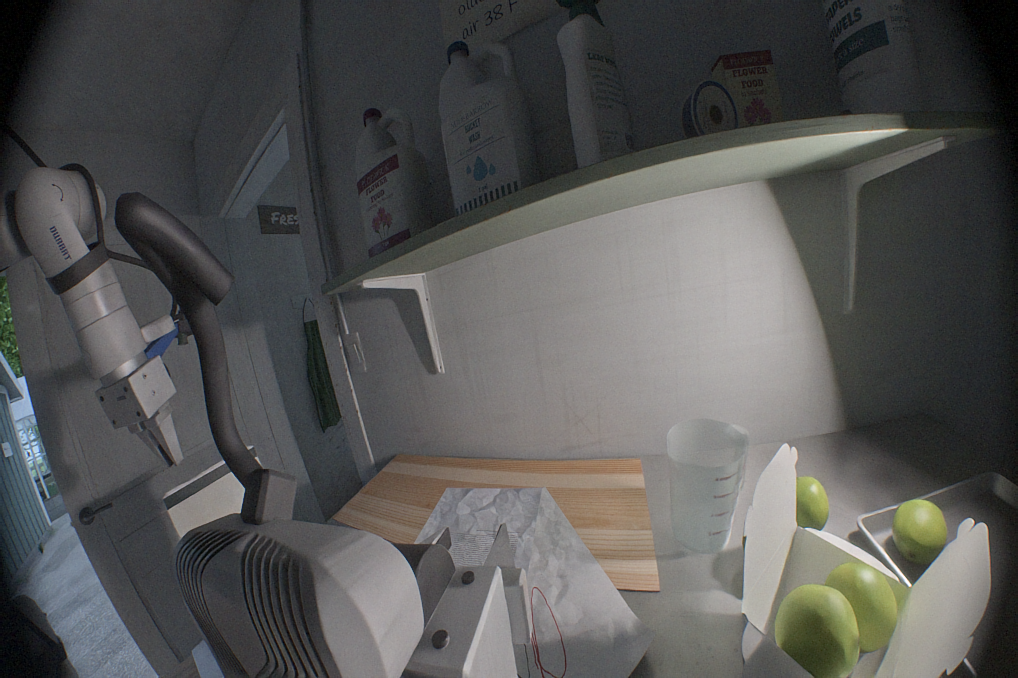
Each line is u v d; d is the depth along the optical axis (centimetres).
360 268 44.6
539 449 66.5
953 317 22.8
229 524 5.4
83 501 45.7
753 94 26.8
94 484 51.0
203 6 61.5
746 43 32.5
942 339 24.8
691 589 28.4
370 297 77.0
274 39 72.3
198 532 5.0
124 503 60.8
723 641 21.7
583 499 49.1
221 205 108.4
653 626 26.4
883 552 16.7
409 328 73.7
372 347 81.2
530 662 26.8
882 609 9.9
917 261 25.8
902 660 6.9
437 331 70.3
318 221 79.7
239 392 120.1
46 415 36.8
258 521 5.4
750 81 26.5
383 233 49.1
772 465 19.1
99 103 55.5
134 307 72.6
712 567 29.7
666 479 47.3
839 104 27.8
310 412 203.7
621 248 49.9
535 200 31.5
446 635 7.4
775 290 40.2
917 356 28.3
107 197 74.4
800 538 20.5
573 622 30.0
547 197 31.0
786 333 40.7
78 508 43.4
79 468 46.3
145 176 93.3
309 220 79.8
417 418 80.2
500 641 9.3
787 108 32.4
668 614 27.0
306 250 83.3
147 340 22.1
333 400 222.2
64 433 42.5
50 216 9.2
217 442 5.7
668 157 25.2
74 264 12.2
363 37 59.3
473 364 68.3
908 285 27.5
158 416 21.9
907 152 17.3
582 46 28.2
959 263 20.6
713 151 23.2
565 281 55.4
